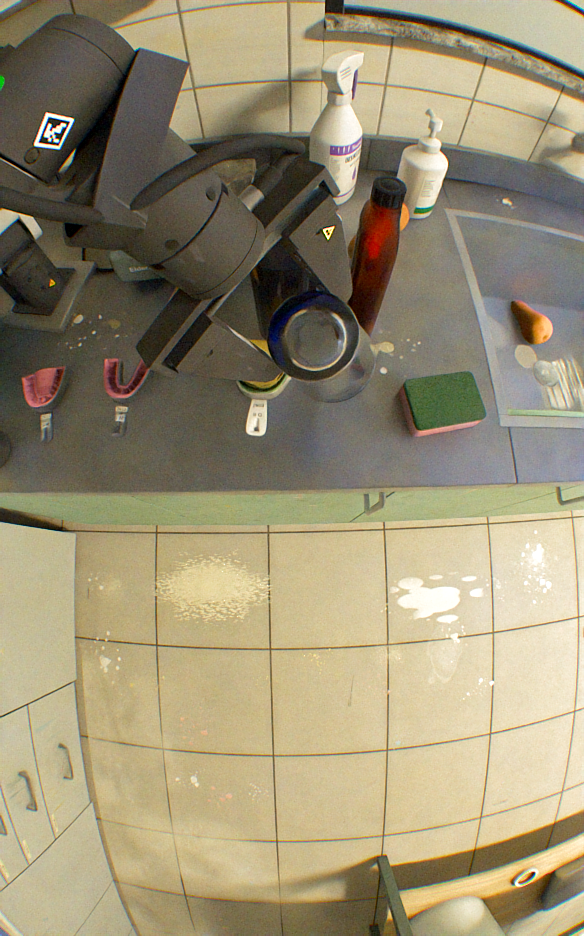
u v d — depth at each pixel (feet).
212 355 0.746
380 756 3.674
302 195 0.574
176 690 3.869
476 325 1.615
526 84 1.132
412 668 3.912
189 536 4.266
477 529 4.254
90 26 0.186
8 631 2.620
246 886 3.200
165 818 3.462
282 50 1.157
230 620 4.056
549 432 1.498
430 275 1.679
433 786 3.554
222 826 3.454
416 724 3.756
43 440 1.497
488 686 3.831
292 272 1.115
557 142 1.454
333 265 0.743
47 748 2.750
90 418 1.524
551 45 0.882
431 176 1.479
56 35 0.174
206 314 0.682
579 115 1.198
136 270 1.536
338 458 1.476
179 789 3.572
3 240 1.180
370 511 1.929
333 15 0.977
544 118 1.318
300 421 1.510
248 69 1.260
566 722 3.657
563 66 0.966
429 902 2.477
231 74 1.282
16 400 1.552
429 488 1.488
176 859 3.297
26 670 2.756
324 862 3.313
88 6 0.639
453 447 1.484
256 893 3.167
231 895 3.148
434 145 1.356
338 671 3.920
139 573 4.170
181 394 1.541
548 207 1.846
